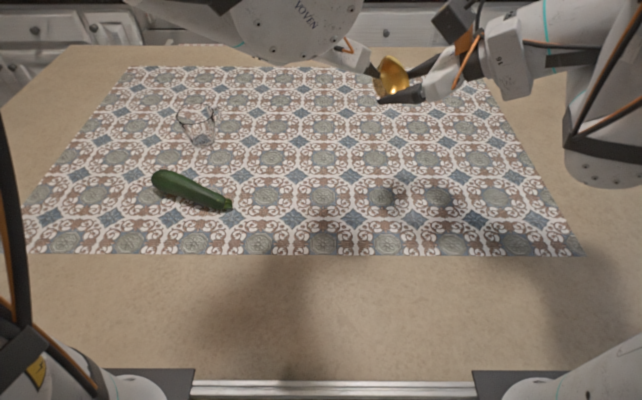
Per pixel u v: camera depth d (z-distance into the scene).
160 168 0.837
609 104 0.368
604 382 0.314
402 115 0.987
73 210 0.748
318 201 0.768
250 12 0.227
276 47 0.259
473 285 0.634
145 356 0.549
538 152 0.883
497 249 0.685
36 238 0.698
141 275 0.645
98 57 1.214
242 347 0.559
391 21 1.425
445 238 0.702
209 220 0.731
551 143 0.907
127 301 0.610
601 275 0.648
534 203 0.766
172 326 0.581
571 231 0.715
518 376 0.507
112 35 1.439
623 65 0.342
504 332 0.577
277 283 0.635
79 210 0.748
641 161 0.373
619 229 0.720
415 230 0.715
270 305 0.607
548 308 0.605
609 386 0.306
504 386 0.498
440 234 0.709
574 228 0.722
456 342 0.565
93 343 0.562
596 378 0.326
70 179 0.810
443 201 0.769
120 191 0.786
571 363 0.544
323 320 0.589
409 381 0.508
